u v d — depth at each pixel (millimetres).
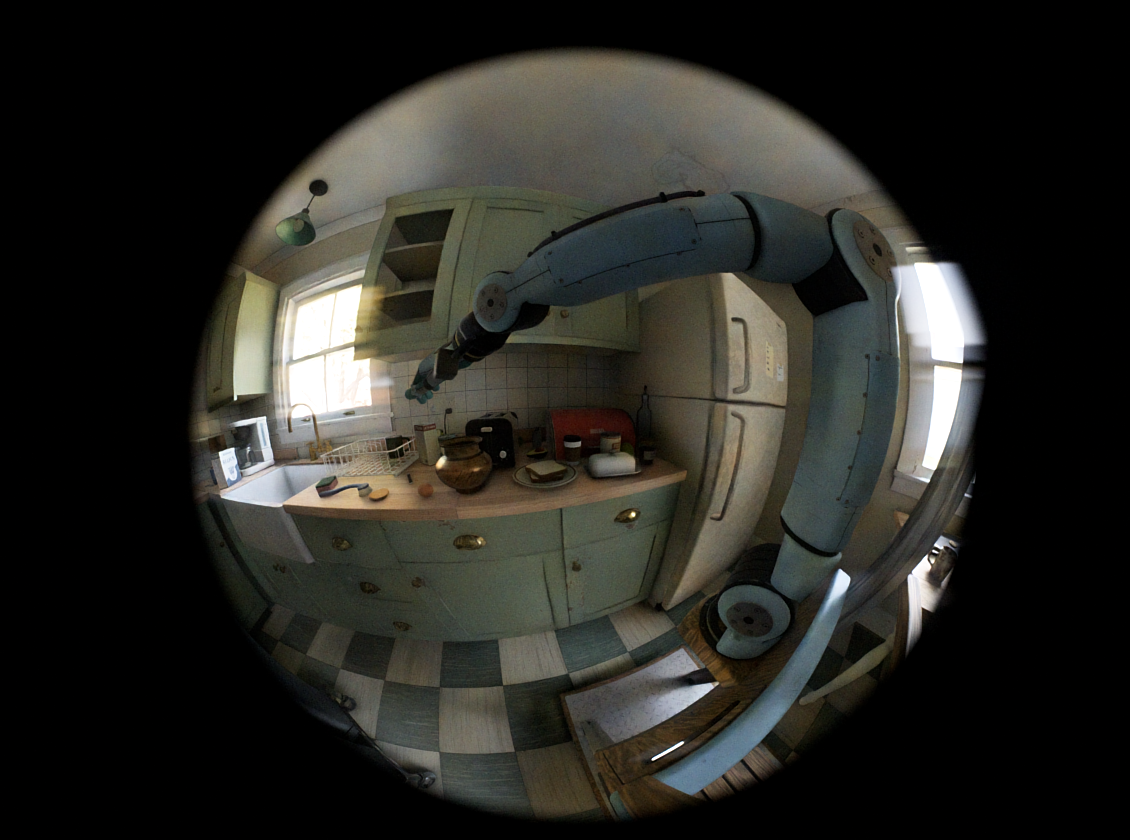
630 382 1009
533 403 1042
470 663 465
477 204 429
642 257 116
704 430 600
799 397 796
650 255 113
